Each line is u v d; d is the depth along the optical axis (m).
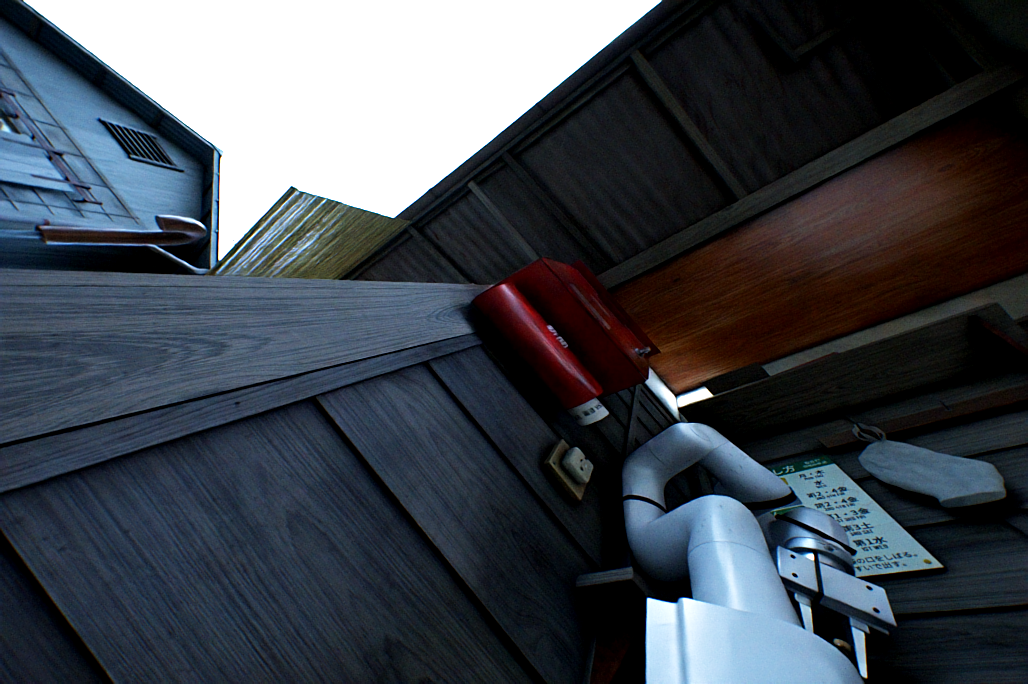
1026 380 0.811
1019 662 0.400
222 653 0.178
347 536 0.258
